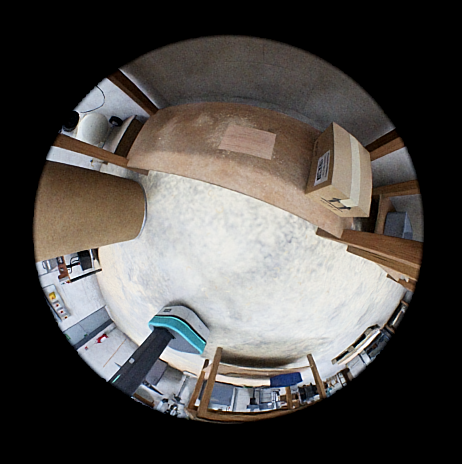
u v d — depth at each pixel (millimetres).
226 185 397
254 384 937
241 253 638
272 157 360
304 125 311
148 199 699
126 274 845
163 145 417
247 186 387
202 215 648
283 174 362
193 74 177
